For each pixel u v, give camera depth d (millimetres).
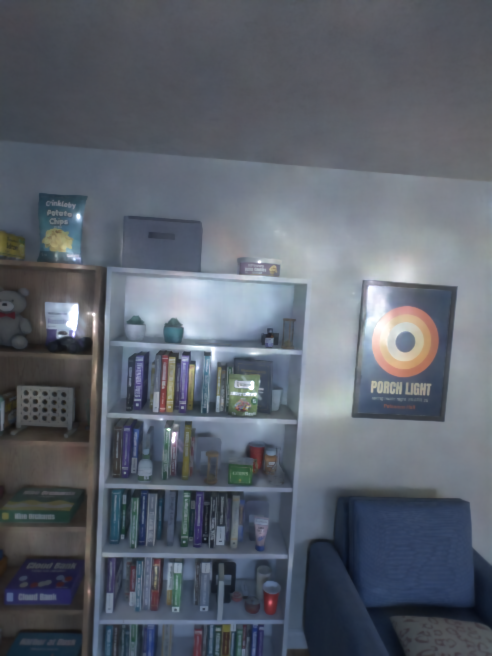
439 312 2038
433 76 1149
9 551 1950
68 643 1896
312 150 1752
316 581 1867
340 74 1166
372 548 1791
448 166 1848
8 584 1736
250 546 1824
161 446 1968
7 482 1927
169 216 1928
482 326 2074
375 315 2016
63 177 1882
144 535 1786
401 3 882
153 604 1804
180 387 1742
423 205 2011
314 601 1882
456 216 2027
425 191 2007
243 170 1938
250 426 1993
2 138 1824
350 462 2073
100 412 1731
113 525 1775
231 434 1988
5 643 1940
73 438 1702
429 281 2039
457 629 1559
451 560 1807
